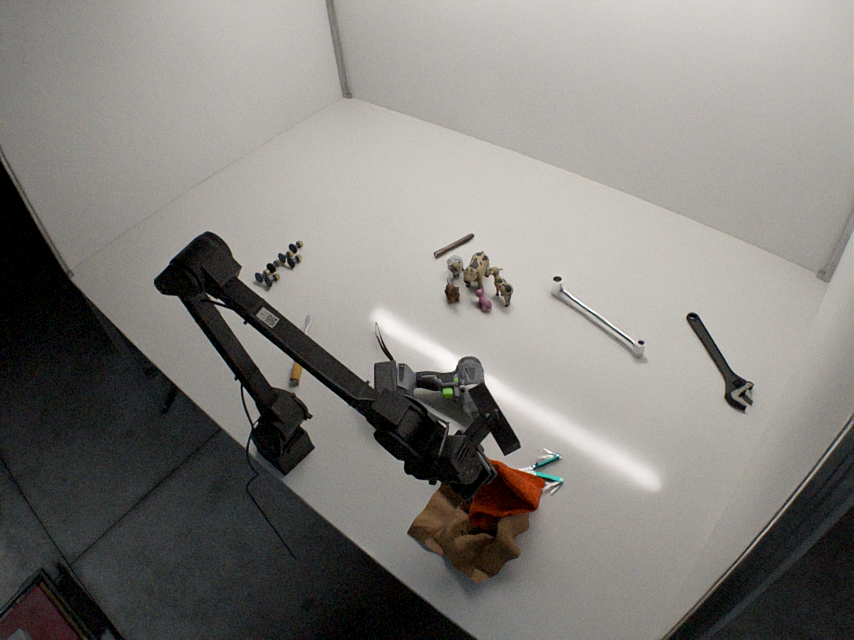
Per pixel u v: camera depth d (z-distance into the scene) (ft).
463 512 3.656
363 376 4.634
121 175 5.899
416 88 6.976
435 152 6.717
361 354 4.786
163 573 6.131
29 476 7.061
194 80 6.069
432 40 6.337
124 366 8.277
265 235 5.940
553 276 5.213
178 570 6.153
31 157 5.021
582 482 3.881
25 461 7.227
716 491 3.727
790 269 5.051
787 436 2.223
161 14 5.401
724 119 4.751
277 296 5.320
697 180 5.306
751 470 3.185
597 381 4.424
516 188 6.130
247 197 6.436
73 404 7.857
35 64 4.648
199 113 6.313
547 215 5.793
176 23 5.579
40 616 5.374
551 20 5.251
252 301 2.912
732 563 1.222
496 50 5.883
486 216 5.850
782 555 1.018
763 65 4.224
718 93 4.641
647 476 3.861
